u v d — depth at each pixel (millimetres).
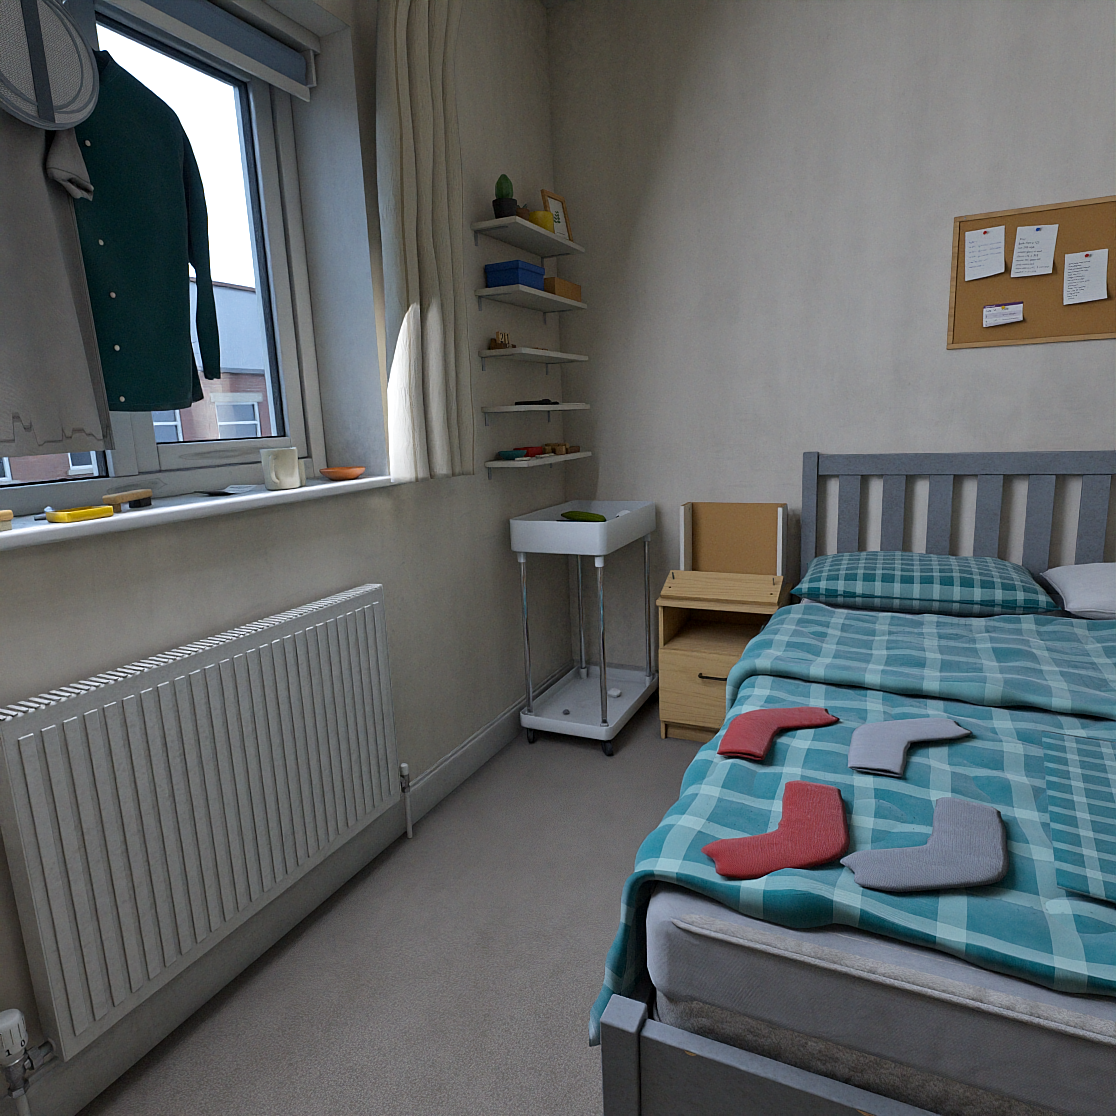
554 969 1559
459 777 2361
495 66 2398
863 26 2296
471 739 2429
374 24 1863
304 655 1636
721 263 2609
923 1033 805
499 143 2442
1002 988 779
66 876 1186
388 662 1916
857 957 836
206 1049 1395
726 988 901
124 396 1399
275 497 1592
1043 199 2184
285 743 1596
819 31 2349
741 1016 902
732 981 895
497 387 2500
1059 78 2117
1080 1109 749
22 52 1106
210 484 1727
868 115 2335
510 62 2484
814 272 2486
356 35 1806
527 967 1568
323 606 1689
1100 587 1926
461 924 1710
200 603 1473
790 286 2526
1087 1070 739
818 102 2387
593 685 2992
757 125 2477
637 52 2597
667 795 2244
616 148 2691
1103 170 2113
